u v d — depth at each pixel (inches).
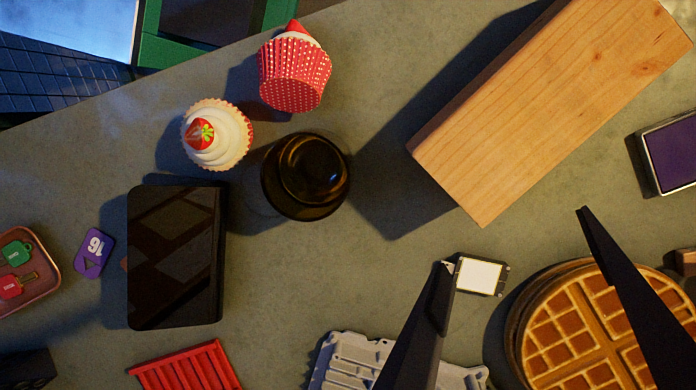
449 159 13.57
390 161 17.29
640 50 12.46
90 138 18.09
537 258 17.65
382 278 18.37
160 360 19.55
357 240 18.10
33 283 19.57
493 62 15.29
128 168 18.24
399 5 16.04
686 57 15.63
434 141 13.50
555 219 17.26
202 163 16.10
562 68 12.73
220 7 38.41
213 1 38.35
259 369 19.80
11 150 18.49
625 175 16.68
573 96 12.86
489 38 16.03
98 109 17.80
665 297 16.05
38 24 17.79
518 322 17.47
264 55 14.79
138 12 17.49
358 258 18.27
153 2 18.47
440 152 13.55
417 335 4.84
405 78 16.57
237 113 15.79
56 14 17.65
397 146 17.15
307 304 18.91
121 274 19.33
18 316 20.24
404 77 16.57
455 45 16.18
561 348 16.82
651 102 16.05
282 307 19.03
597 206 17.01
